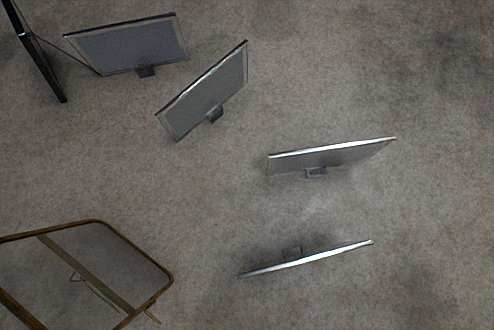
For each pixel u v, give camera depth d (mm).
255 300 499
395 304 494
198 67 602
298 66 598
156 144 566
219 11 632
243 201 538
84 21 633
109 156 562
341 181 543
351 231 522
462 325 484
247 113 577
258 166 553
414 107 574
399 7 627
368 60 599
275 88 588
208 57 607
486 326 483
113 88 595
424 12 623
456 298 494
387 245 516
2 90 599
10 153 567
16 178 555
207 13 631
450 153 552
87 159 562
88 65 596
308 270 509
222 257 516
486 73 588
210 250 519
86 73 604
